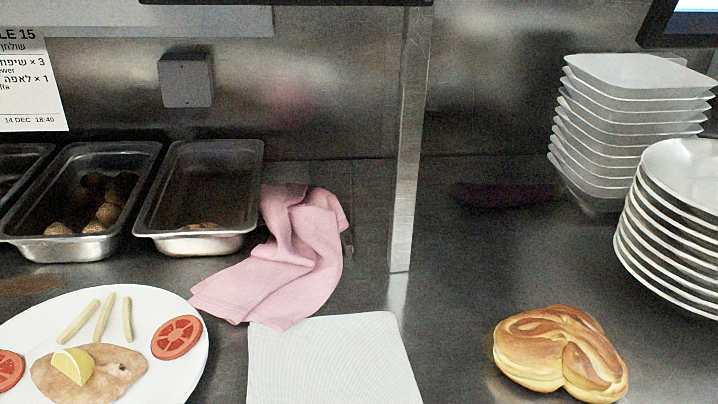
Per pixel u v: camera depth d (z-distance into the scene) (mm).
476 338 661
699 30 565
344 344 638
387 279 757
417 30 591
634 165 866
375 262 791
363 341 643
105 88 965
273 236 835
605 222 908
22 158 964
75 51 926
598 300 731
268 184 990
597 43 1033
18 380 570
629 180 863
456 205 943
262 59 972
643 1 1000
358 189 983
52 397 548
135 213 889
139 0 510
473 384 599
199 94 937
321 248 772
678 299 699
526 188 924
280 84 1000
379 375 599
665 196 698
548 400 583
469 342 655
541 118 1104
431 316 693
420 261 796
